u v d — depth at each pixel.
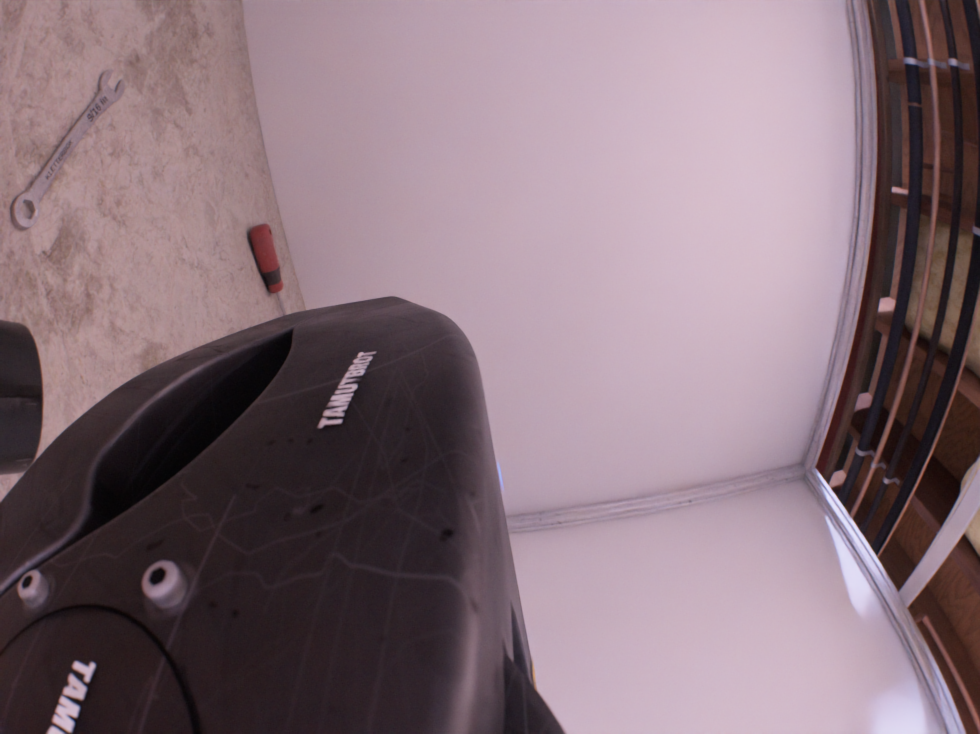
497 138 0.591
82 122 0.227
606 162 0.609
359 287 0.695
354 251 0.666
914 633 0.465
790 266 0.684
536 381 0.785
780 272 0.690
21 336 0.147
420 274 0.688
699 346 0.759
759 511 0.859
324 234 0.650
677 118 0.573
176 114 0.365
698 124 0.576
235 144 0.496
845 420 1.270
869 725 0.380
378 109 0.564
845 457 2.878
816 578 0.674
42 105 0.180
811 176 0.604
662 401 0.813
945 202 0.824
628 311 0.725
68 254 0.238
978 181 0.547
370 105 0.560
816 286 0.702
